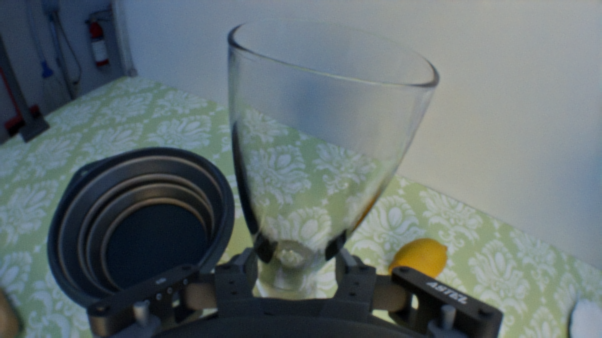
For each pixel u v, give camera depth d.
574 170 0.217
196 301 0.100
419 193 0.342
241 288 0.079
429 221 0.304
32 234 0.198
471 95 0.251
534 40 0.179
